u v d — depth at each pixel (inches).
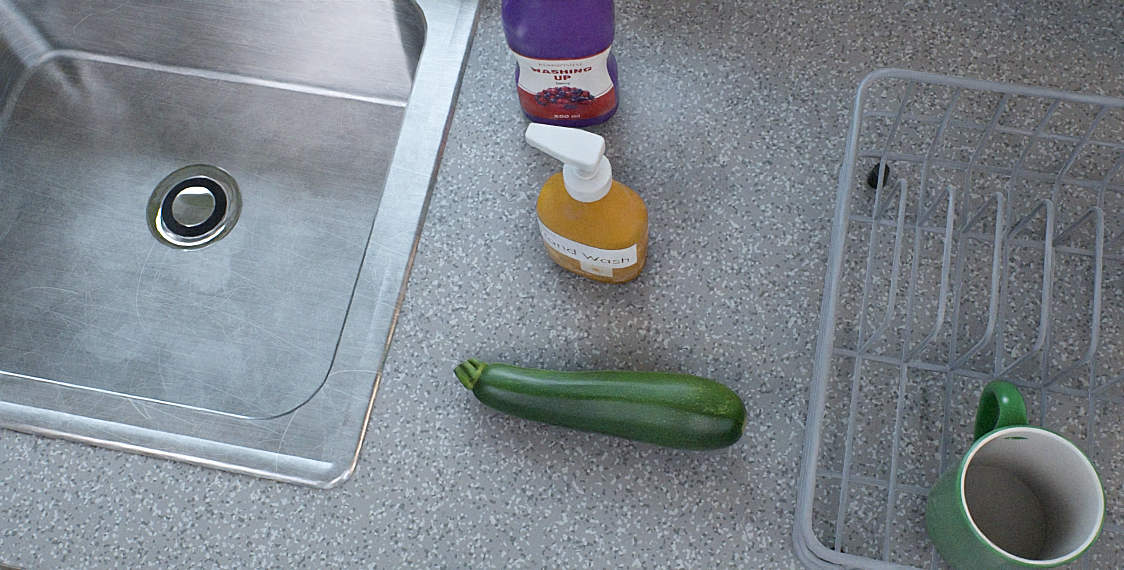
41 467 31.84
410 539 30.36
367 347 32.33
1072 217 32.42
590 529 30.12
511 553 30.04
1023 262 32.03
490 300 32.73
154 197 42.30
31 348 40.46
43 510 31.38
